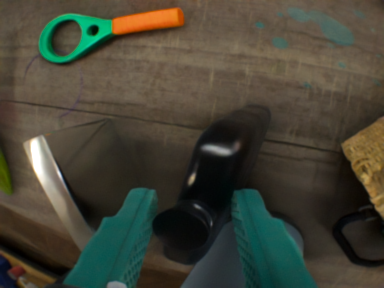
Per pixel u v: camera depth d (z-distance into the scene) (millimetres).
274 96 231
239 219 114
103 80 275
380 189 136
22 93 315
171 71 252
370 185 137
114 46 262
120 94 274
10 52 308
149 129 274
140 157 285
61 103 299
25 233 1619
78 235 217
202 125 257
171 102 260
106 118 279
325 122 223
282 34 214
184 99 256
